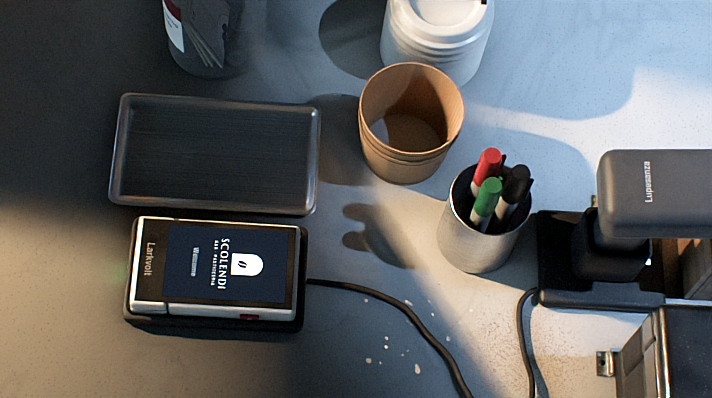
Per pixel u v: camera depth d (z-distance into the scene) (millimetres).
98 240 1091
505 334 1079
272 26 1195
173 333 1060
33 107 1142
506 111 1173
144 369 1045
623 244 1035
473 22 1108
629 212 957
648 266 1102
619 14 1227
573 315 1091
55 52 1168
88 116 1142
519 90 1183
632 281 1095
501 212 1047
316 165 1120
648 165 971
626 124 1175
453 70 1143
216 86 1164
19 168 1115
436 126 1153
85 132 1135
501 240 1035
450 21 1113
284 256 1058
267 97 1162
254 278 1048
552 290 1086
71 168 1119
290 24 1198
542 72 1193
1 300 1062
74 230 1094
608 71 1199
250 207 1099
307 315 1075
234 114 1148
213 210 1106
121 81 1159
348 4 1211
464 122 1165
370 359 1062
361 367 1058
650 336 966
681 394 922
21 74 1155
